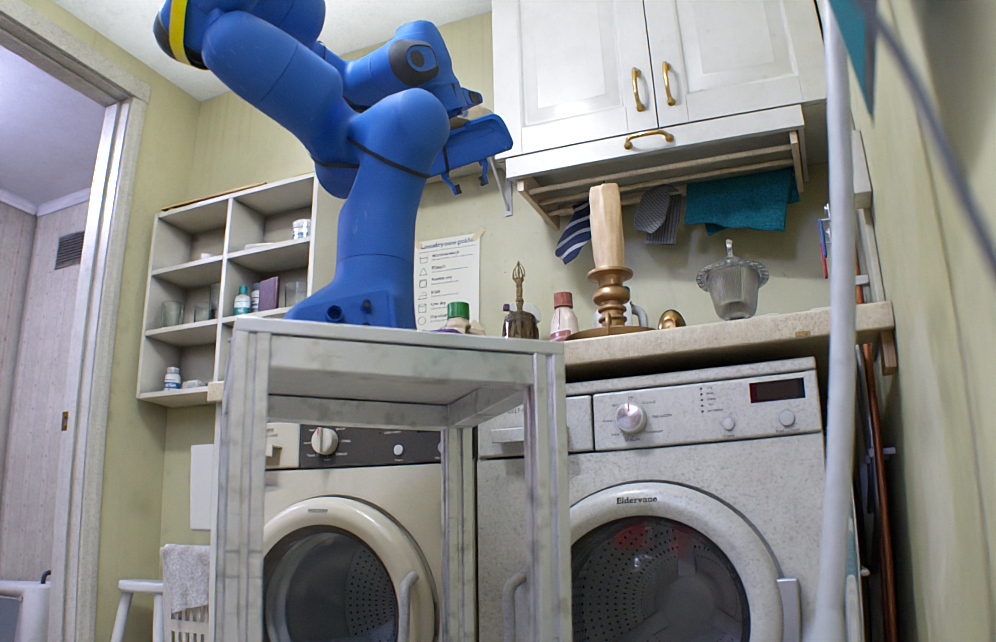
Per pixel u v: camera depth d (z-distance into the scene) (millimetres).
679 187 2044
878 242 1304
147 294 2547
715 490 1277
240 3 1051
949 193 642
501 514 1415
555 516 938
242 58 1022
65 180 3523
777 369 1282
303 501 1554
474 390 1193
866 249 1392
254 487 829
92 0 2326
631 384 1377
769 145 1873
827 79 757
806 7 1728
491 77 2423
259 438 844
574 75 1933
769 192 1846
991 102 461
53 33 2284
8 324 3558
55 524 2263
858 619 1140
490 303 2234
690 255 2037
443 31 2546
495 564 1396
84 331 2394
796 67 1706
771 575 1173
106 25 2454
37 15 2228
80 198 3637
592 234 1607
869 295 1459
